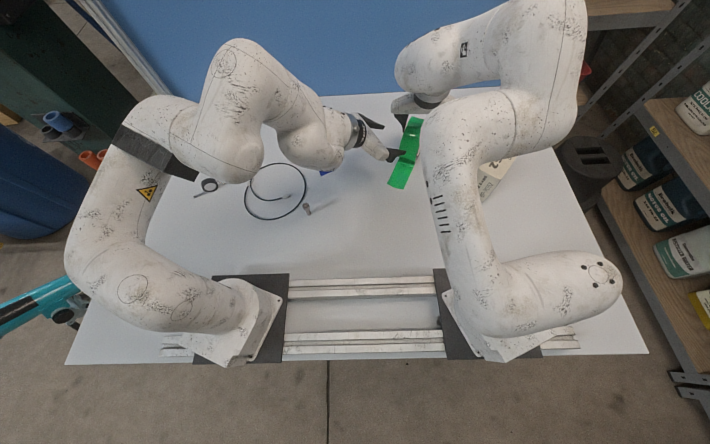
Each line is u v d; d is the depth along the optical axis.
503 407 1.117
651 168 1.269
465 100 0.273
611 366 1.163
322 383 1.190
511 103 0.267
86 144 1.229
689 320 1.123
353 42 0.734
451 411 1.120
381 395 1.158
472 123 0.261
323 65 0.792
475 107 0.265
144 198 0.342
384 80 0.841
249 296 0.475
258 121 0.303
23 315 0.854
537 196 0.675
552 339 0.498
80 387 1.232
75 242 0.301
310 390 1.180
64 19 2.827
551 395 1.127
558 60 0.246
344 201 0.697
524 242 0.621
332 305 0.578
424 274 0.599
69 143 1.220
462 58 0.339
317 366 1.221
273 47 0.742
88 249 0.301
